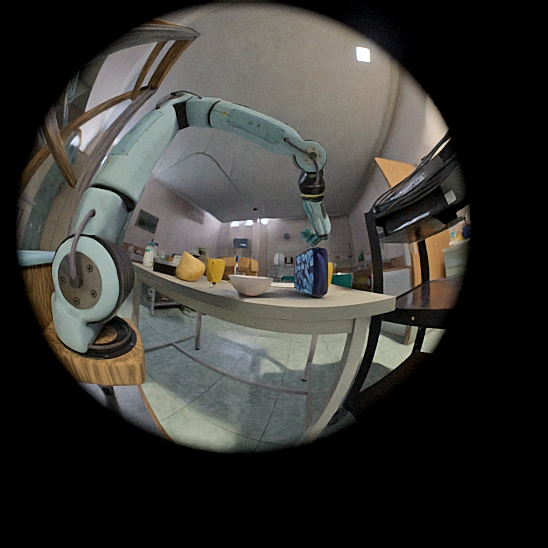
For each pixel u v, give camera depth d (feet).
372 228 1.102
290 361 2.130
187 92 0.599
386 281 2.705
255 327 0.779
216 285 1.422
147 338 2.214
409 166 2.107
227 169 8.813
